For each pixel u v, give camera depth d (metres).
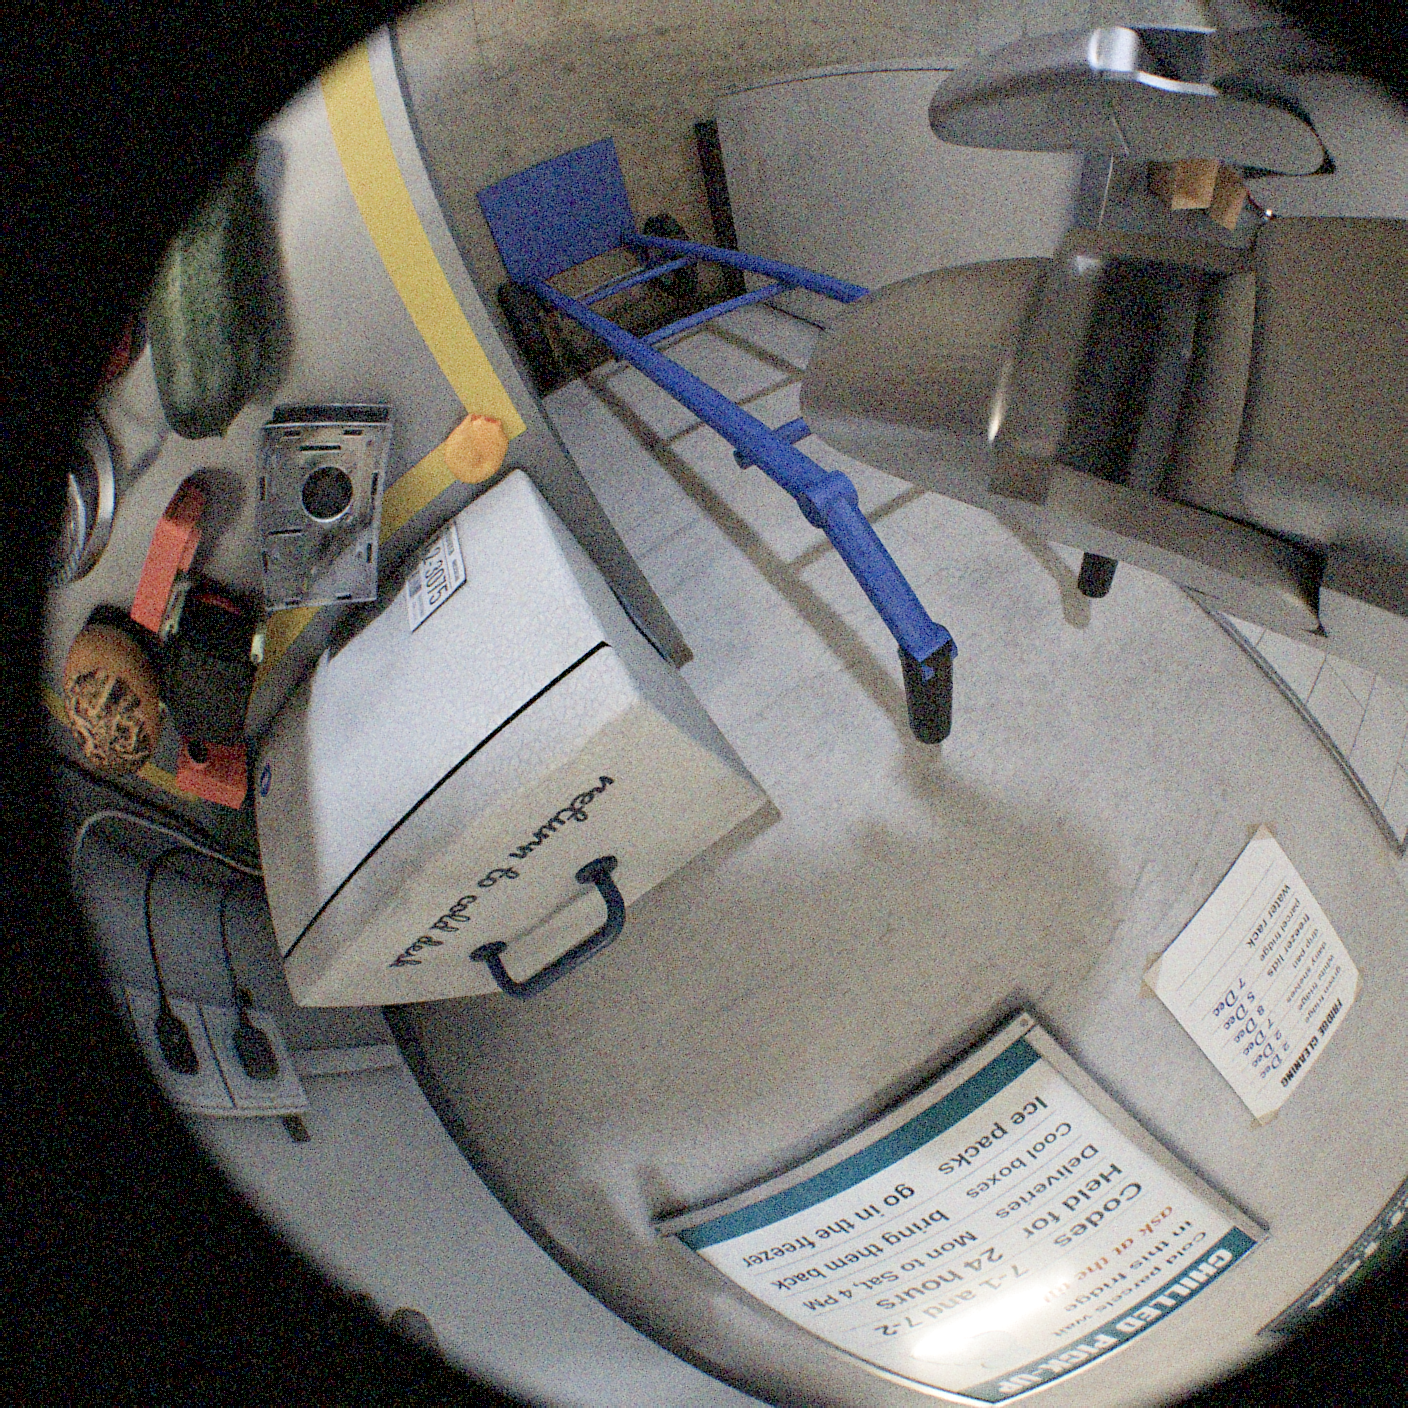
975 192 0.368
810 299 0.738
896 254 0.528
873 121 0.350
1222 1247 0.147
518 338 0.684
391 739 0.157
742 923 0.387
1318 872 0.354
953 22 0.392
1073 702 0.458
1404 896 0.311
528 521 0.197
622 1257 0.211
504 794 0.145
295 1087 0.098
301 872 0.131
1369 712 0.417
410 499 0.184
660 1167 0.278
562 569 0.184
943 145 0.334
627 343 0.371
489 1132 0.271
